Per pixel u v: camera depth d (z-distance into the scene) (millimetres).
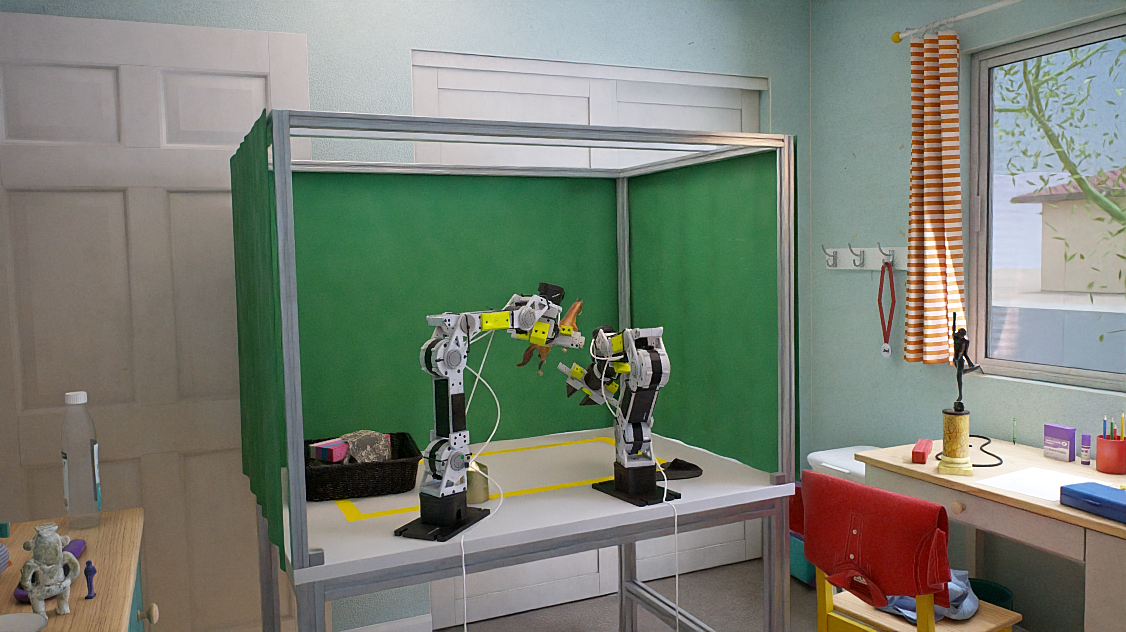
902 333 3166
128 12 2505
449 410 1853
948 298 2834
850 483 2109
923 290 2944
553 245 2777
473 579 3082
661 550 3461
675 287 2639
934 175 2852
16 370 2285
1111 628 1943
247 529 2534
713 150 2349
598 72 3161
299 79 2517
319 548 1668
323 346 2475
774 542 2153
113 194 2357
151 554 2435
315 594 1657
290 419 1609
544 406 2787
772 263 2206
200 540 2487
